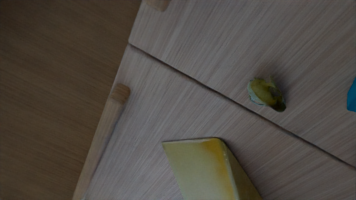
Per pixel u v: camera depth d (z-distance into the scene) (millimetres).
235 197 287
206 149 280
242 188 295
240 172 294
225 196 292
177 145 290
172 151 296
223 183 287
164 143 295
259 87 200
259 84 200
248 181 308
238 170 290
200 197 308
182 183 311
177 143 289
